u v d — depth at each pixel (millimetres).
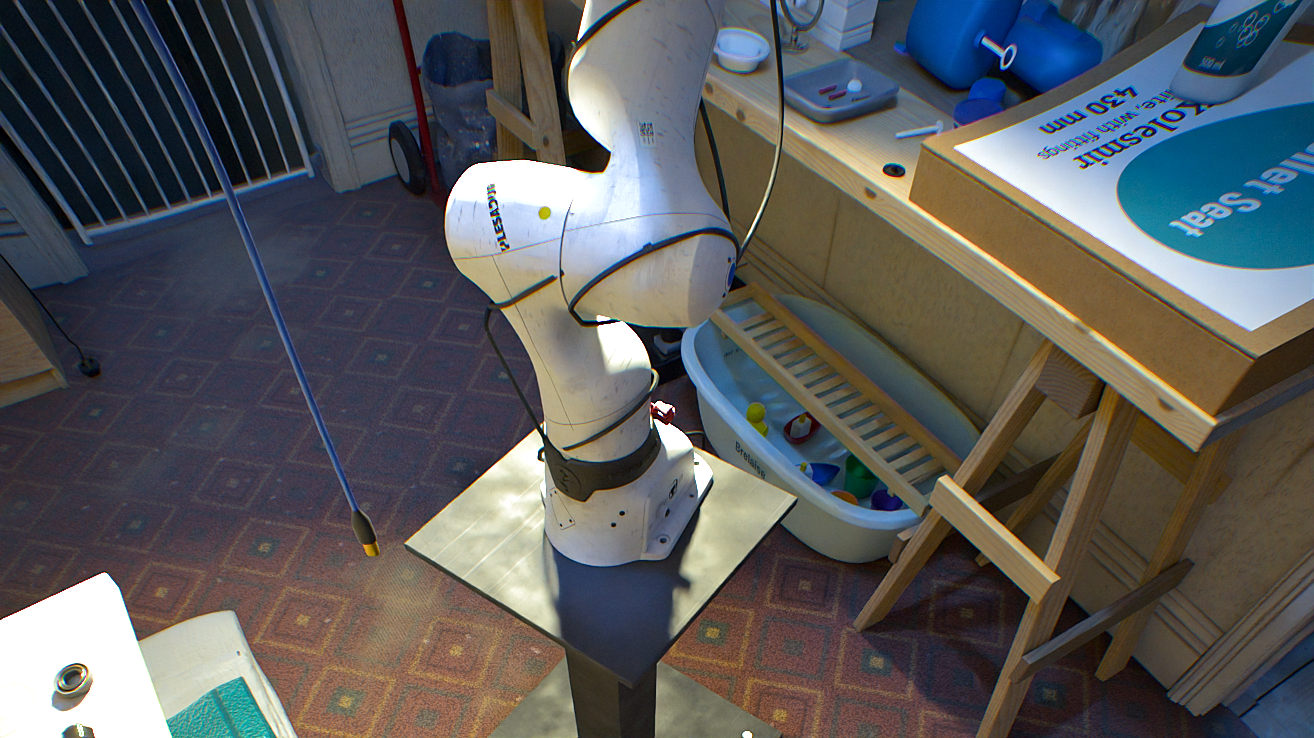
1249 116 959
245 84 3484
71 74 5203
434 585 1747
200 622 1673
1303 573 1245
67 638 681
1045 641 1312
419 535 980
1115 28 1185
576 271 664
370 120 2413
